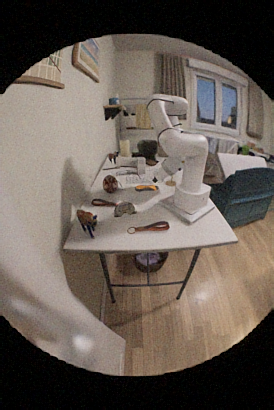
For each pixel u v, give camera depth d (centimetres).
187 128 240.2
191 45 101.8
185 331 70.5
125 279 110.9
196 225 50.8
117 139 221.8
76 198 61.5
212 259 121.2
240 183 110.2
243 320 63.6
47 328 5.0
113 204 62.0
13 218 8.1
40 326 5.0
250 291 84.1
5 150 20.1
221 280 101.2
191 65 156.9
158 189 74.1
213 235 46.0
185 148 41.8
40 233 34.0
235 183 108.4
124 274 114.9
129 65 172.6
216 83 183.8
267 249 117.0
